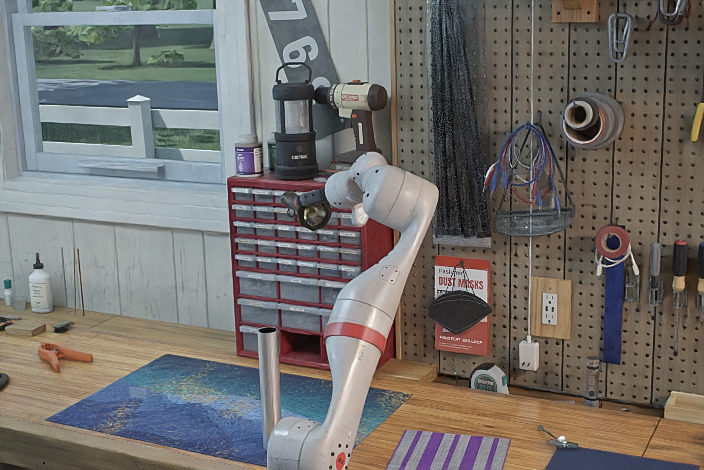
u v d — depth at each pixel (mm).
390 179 1586
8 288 3093
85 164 2972
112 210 2901
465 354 2489
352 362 1484
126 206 2875
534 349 2370
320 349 2612
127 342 2753
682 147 2154
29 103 3058
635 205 2225
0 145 3048
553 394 2417
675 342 2224
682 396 2246
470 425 2179
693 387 2257
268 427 2075
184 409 2303
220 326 2837
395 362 2552
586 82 2214
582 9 2164
